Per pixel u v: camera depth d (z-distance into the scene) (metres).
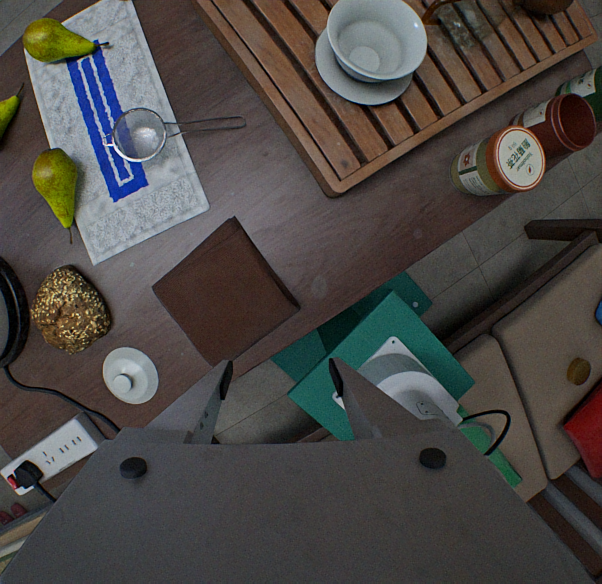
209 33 0.365
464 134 0.404
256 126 0.391
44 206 0.391
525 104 0.399
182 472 0.067
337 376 0.156
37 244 0.399
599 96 0.321
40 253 0.401
